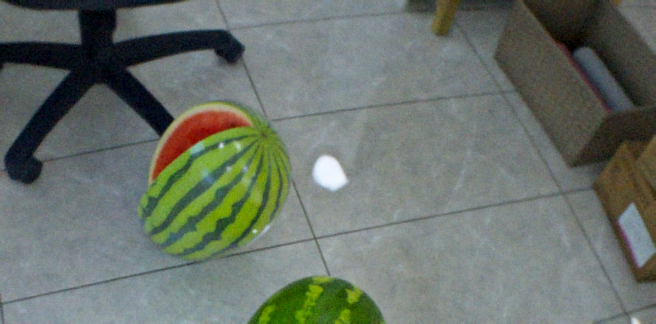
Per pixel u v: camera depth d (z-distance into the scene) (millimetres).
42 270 1308
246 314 1288
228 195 1104
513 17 1510
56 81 1527
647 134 1460
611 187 1408
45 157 1427
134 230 1356
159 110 1361
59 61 1423
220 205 1112
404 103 1549
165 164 1279
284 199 1172
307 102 1530
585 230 1421
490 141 1515
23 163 1337
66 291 1291
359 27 1660
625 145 1337
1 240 1334
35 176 1388
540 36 1439
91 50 1362
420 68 1607
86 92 1414
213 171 1094
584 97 1368
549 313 1322
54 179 1403
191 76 1549
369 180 1440
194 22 1634
